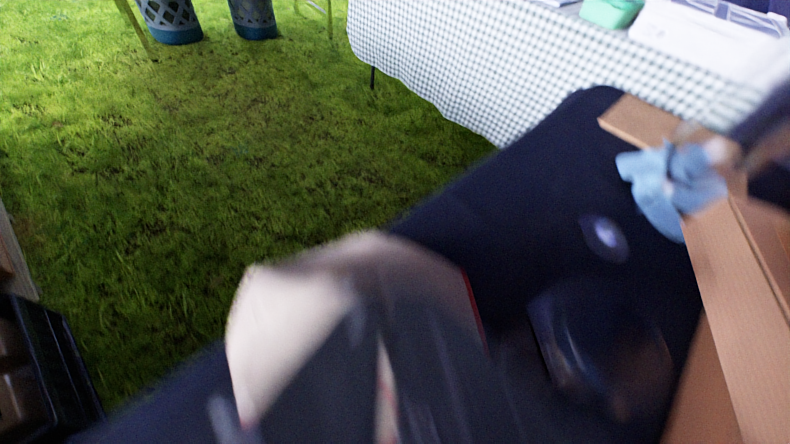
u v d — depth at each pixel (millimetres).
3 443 553
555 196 351
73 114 1303
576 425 198
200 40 1873
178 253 966
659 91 923
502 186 346
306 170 1313
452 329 72
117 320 810
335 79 1879
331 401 51
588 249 305
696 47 842
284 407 50
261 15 1950
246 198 1173
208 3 2306
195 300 892
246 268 982
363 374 57
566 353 139
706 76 835
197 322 839
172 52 1772
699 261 244
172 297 895
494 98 1299
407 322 74
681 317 270
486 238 290
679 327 263
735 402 177
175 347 814
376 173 1403
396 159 1482
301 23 2361
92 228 983
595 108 537
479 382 56
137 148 1246
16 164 1075
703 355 235
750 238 214
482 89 1315
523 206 330
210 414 168
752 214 232
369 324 73
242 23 1957
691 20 816
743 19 902
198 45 1848
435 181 1446
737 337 192
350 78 1931
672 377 231
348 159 1422
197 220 1065
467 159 1608
